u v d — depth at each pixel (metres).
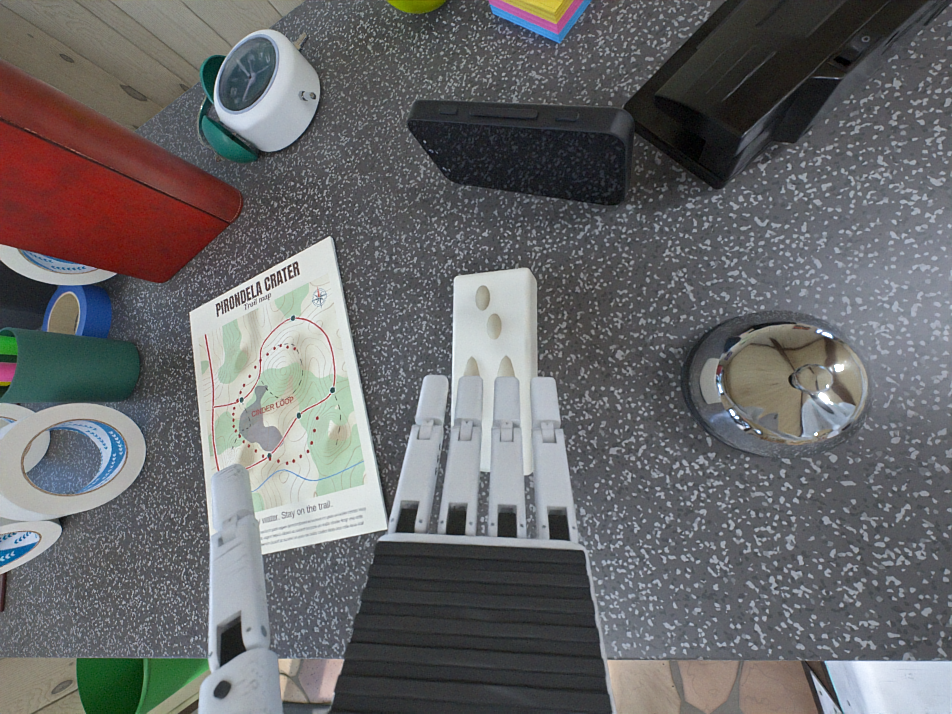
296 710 1.369
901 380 0.197
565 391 0.261
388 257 0.332
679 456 0.231
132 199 0.347
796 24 0.183
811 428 0.171
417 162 0.332
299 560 0.328
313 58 0.400
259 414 0.360
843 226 0.214
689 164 0.241
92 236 0.361
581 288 0.265
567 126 0.198
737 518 0.216
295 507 0.330
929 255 0.199
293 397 0.346
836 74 0.172
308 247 0.370
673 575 0.225
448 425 0.291
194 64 1.273
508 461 0.159
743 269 0.230
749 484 0.216
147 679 0.915
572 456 0.254
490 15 0.322
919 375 0.195
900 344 0.199
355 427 0.316
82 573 0.444
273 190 0.399
